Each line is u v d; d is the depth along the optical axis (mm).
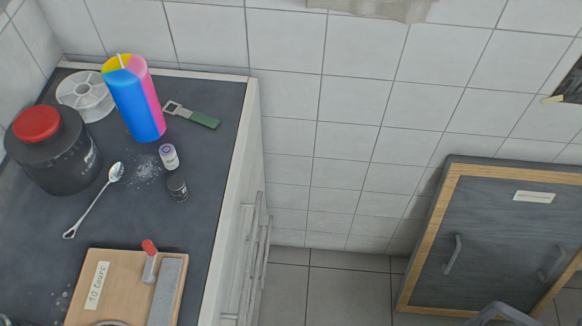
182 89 860
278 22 800
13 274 636
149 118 740
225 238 686
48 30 845
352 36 813
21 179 729
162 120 778
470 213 1174
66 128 659
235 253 788
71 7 805
